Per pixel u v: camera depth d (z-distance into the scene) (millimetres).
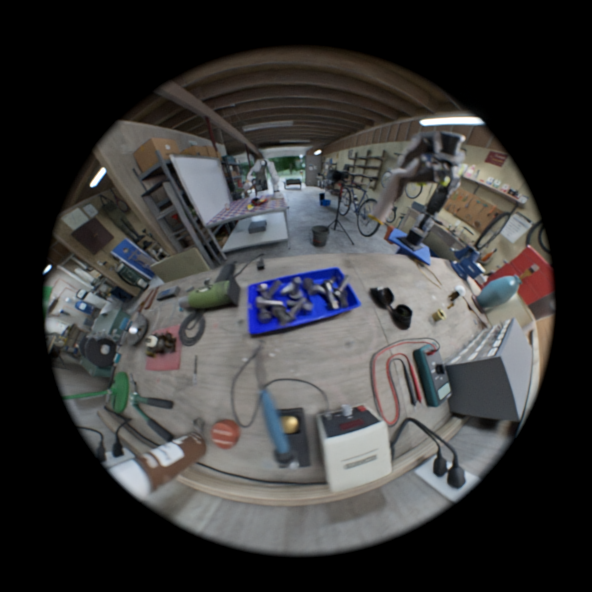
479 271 274
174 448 68
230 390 205
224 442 122
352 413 156
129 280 1239
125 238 1077
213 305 294
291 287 307
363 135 1795
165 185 537
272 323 268
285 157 30880
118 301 1548
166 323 292
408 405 162
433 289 342
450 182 159
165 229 909
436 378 155
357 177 3159
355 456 84
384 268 401
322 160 5345
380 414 165
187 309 323
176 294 352
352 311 307
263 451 135
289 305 282
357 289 346
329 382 217
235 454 124
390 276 377
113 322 293
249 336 277
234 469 101
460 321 253
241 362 242
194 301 269
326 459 88
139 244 1516
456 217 893
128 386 144
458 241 817
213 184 1261
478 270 279
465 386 103
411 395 169
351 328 281
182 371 215
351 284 357
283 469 112
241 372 230
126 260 1173
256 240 1764
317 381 220
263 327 263
